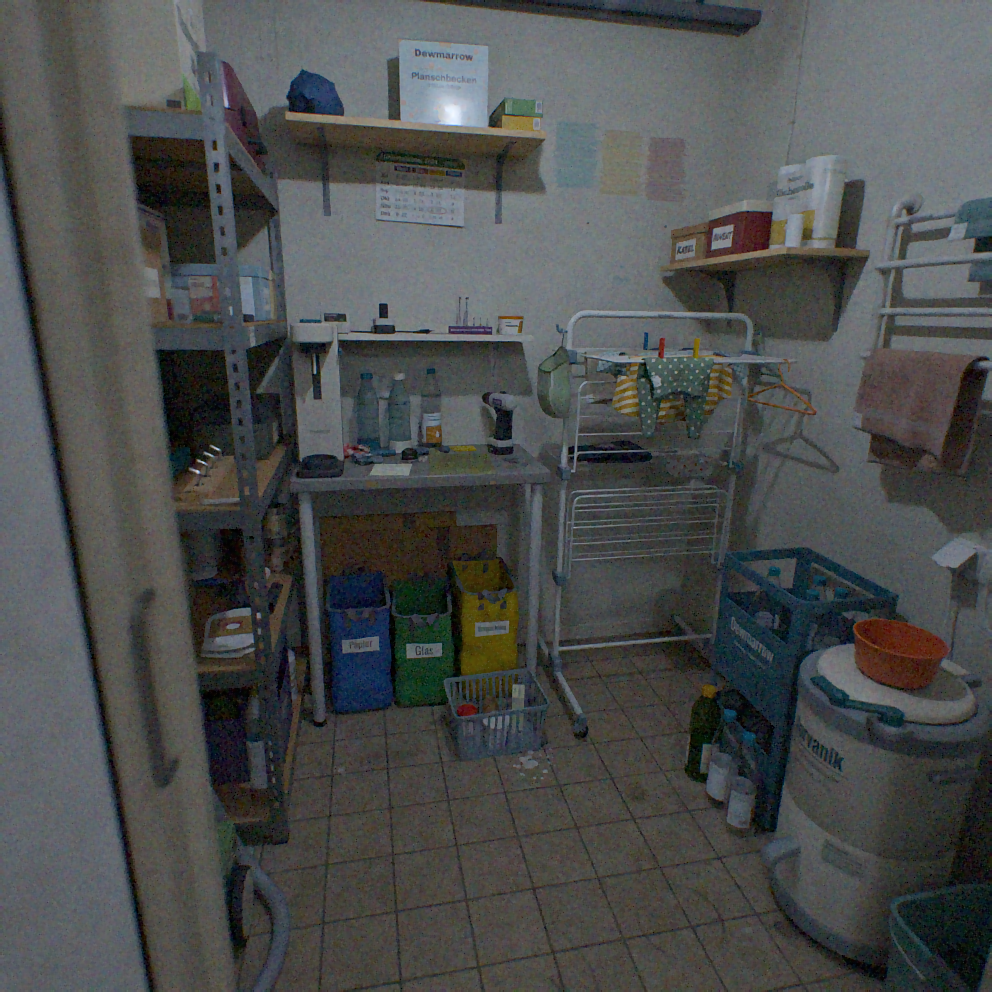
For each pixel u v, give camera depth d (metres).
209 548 2.016
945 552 1.464
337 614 2.098
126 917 0.488
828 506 1.896
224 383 2.205
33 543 0.375
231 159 1.564
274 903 1.464
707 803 1.835
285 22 1.959
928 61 1.509
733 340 2.346
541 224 2.272
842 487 1.837
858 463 1.774
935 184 1.504
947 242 1.479
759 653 1.728
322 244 2.148
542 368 2.115
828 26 1.819
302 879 1.568
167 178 1.806
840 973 1.364
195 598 1.885
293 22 1.964
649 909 1.504
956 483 1.481
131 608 0.484
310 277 2.168
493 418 2.430
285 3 1.946
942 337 1.502
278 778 1.619
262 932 1.433
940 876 1.305
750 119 2.192
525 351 2.384
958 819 1.274
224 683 1.524
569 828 1.737
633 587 2.757
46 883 0.374
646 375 1.792
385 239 2.183
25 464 0.370
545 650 2.446
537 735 2.029
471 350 2.343
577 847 1.676
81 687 0.429
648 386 1.796
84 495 0.427
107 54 0.417
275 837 1.664
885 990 1.245
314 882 1.560
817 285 1.904
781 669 1.638
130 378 0.469
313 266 2.161
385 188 2.137
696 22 2.137
